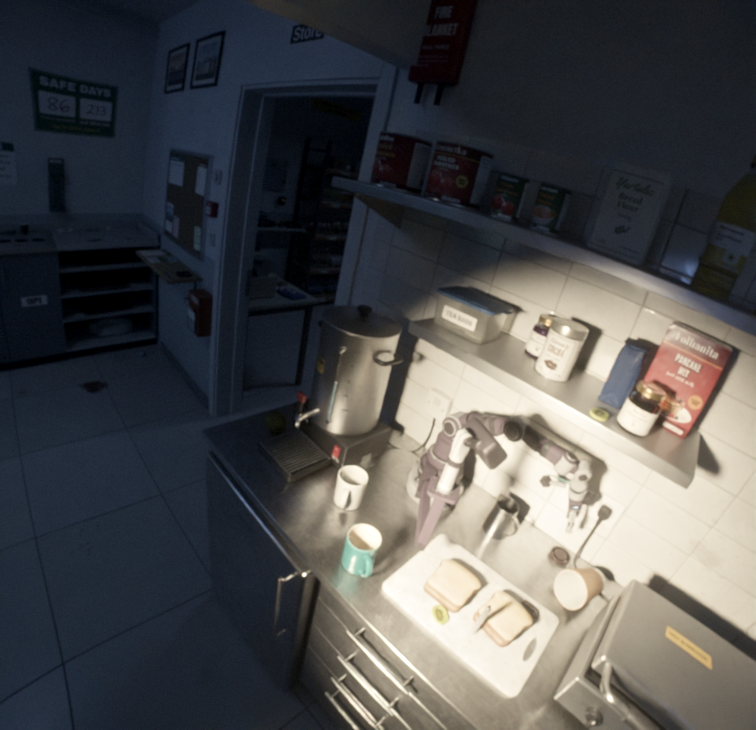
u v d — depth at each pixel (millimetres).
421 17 1044
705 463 812
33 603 1309
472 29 1014
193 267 2590
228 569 1332
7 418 2131
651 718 557
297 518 1019
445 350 974
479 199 992
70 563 1502
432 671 717
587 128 877
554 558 1040
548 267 1021
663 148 769
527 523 1171
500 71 992
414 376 1405
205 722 1139
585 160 900
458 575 904
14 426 2093
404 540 1029
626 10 746
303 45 1513
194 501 2039
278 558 1010
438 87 1110
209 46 2068
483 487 1278
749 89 639
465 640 782
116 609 1398
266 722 1188
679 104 724
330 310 1185
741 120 656
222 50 1973
